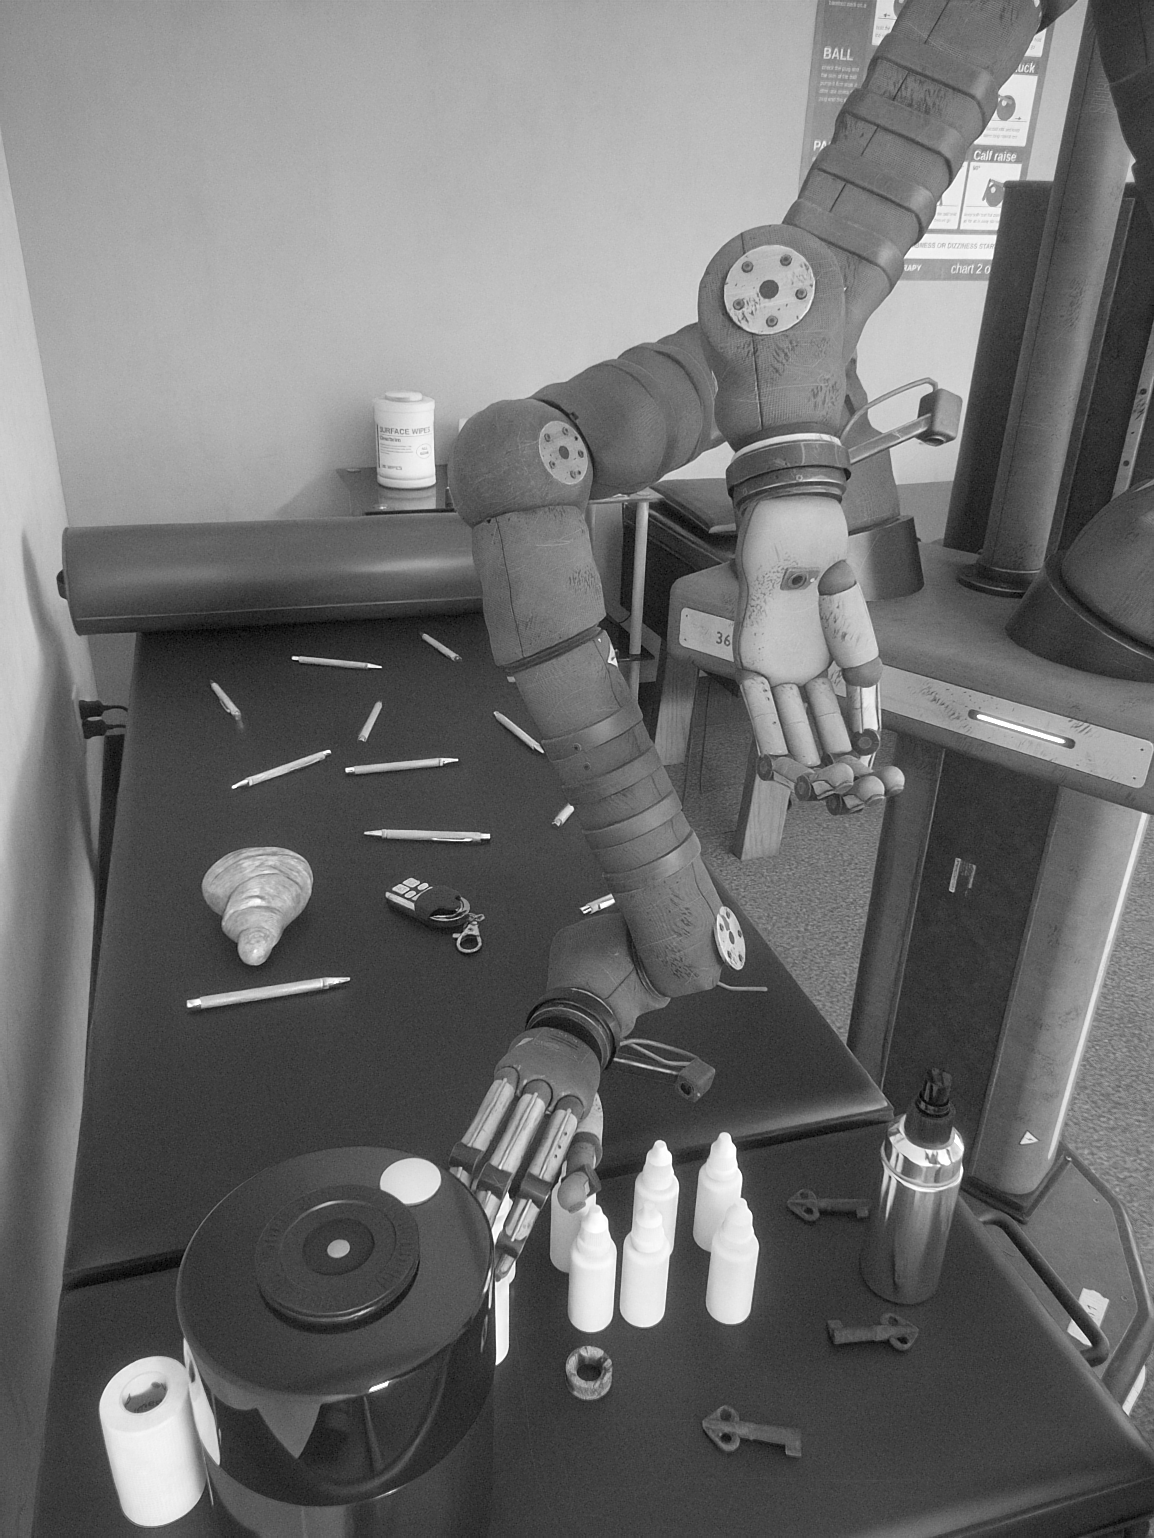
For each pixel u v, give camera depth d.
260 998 1.013
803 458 0.599
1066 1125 1.868
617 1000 0.815
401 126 2.370
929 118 0.663
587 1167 0.664
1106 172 0.886
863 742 0.659
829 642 0.643
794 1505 0.640
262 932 1.061
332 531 1.823
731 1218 0.711
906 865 1.318
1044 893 1.216
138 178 2.266
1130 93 0.719
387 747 1.483
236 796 1.352
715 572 1.059
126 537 1.748
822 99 2.609
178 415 2.468
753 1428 0.669
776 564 0.616
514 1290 0.757
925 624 0.945
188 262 2.353
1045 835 1.194
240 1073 0.934
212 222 2.337
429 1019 0.999
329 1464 0.501
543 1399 0.690
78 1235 0.792
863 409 0.640
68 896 1.751
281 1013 1.002
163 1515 0.616
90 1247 0.782
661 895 0.806
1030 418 0.971
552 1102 0.694
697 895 0.817
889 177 0.666
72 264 2.293
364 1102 0.907
